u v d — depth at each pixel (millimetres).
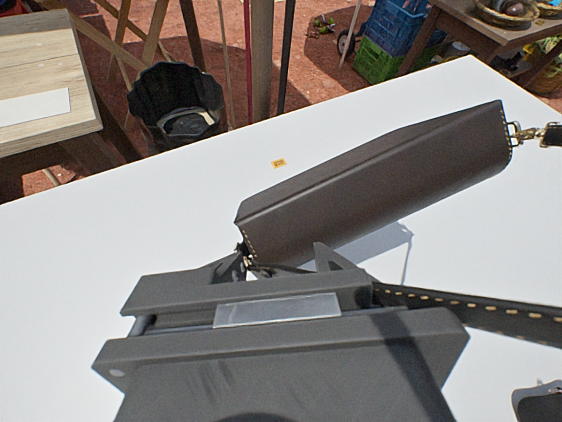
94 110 433
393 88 636
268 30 448
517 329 54
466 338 60
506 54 1710
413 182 165
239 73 1822
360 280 75
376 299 82
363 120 568
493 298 55
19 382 298
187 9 856
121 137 851
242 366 63
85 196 430
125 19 1452
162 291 85
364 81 1861
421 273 395
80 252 381
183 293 83
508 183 499
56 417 285
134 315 83
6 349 314
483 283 392
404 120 576
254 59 497
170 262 381
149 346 68
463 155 165
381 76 1721
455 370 330
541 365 339
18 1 1326
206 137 622
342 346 62
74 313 339
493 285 392
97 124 429
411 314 63
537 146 558
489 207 466
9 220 400
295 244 167
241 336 66
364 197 164
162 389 62
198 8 2280
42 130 399
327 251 125
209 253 391
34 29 543
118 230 402
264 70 511
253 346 63
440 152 163
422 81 659
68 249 382
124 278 365
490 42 1142
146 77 720
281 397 56
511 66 1676
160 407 58
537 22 1157
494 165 172
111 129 811
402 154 161
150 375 65
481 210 462
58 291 351
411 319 62
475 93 645
